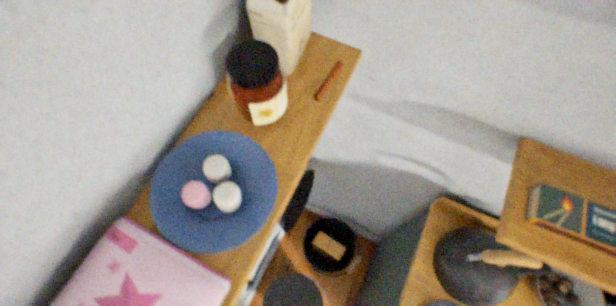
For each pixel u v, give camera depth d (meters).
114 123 0.312
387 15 0.507
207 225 0.375
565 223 0.499
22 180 0.250
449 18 0.464
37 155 0.252
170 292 0.304
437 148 0.754
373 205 1.293
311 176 1.172
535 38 0.432
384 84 0.649
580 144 0.552
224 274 0.362
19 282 0.287
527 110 0.540
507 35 0.446
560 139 0.562
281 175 0.410
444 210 0.941
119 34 0.276
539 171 0.565
